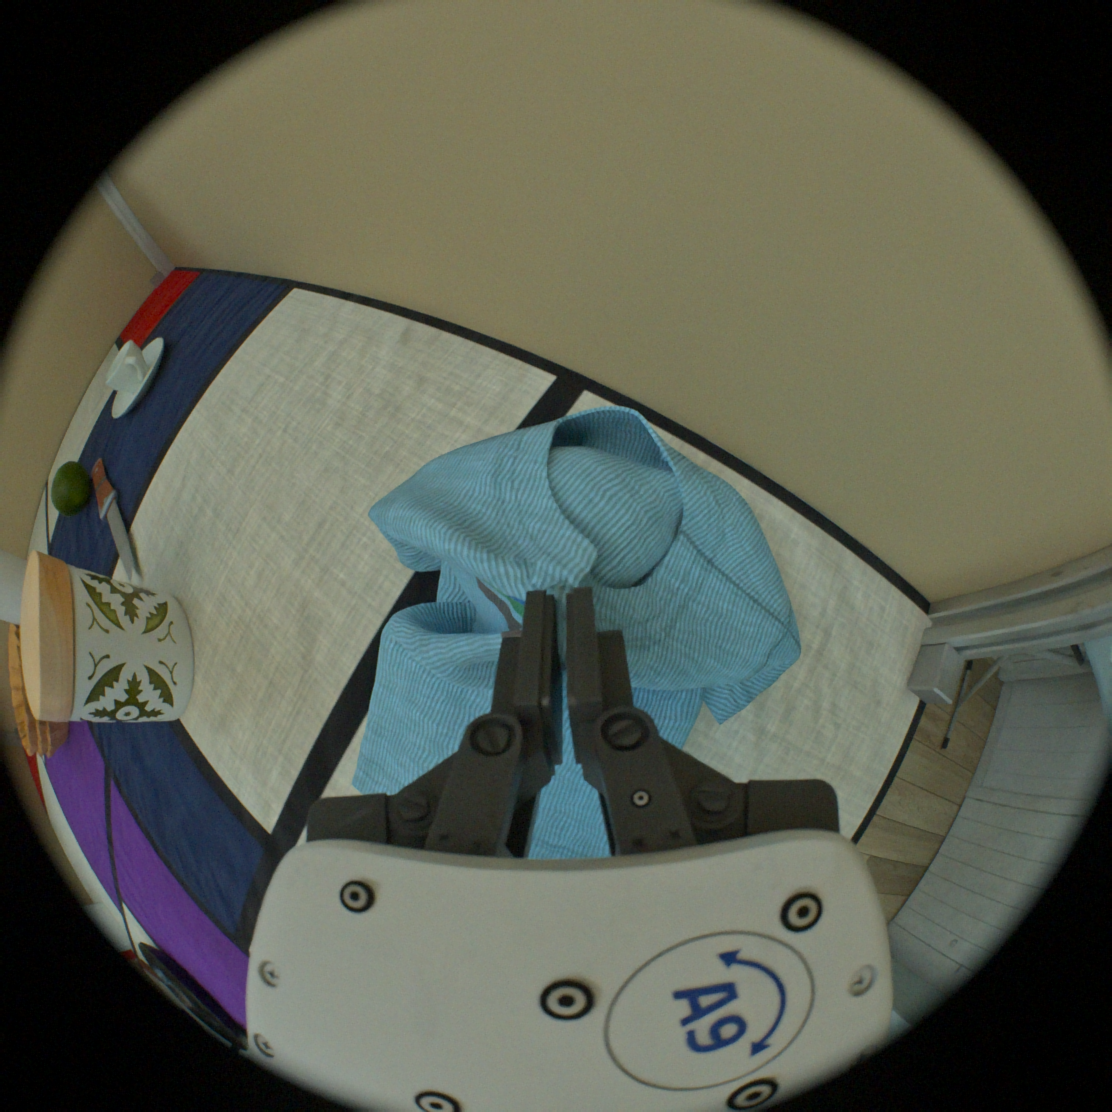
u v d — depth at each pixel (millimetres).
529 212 129
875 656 179
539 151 95
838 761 166
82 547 230
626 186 98
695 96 51
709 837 58
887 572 190
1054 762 351
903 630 181
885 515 162
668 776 61
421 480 169
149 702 148
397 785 171
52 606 75
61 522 249
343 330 251
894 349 91
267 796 173
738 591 168
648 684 146
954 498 116
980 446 87
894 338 88
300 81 51
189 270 355
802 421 154
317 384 239
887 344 92
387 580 202
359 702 187
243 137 86
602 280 150
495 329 228
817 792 57
